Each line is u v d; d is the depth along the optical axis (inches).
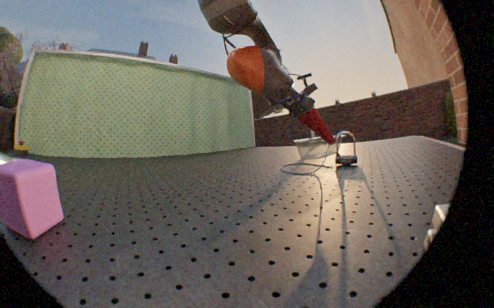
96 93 28.20
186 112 41.35
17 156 10.25
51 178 3.74
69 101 23.71
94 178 11.84
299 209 6.50
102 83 29.25
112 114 29.88
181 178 15.53
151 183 12.94
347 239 2.95
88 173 13.21
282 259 3.20
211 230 5.64
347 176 9.15
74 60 24.63
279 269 2.76
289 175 13.40
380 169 7.72
